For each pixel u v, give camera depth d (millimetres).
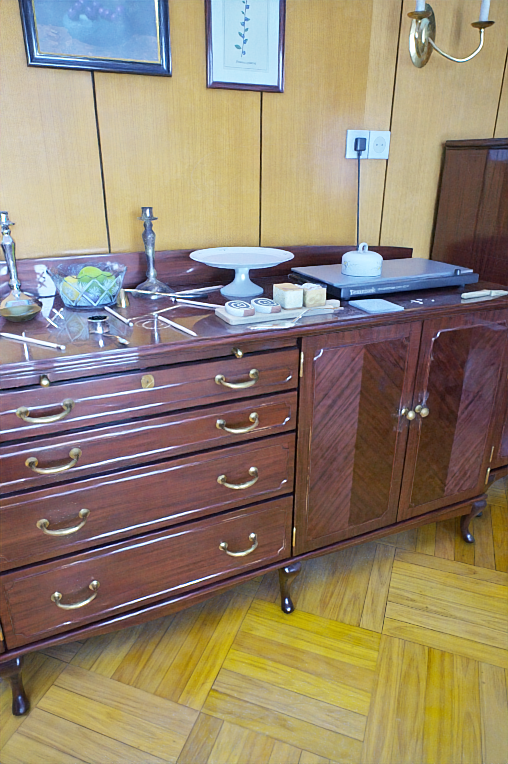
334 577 1698
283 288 1255
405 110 1743
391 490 1562
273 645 1457
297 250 1704
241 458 1279
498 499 2100
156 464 1183
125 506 1186
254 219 1652
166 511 1240
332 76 1596
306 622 1531
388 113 1720
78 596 1218
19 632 1184
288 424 1305
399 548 1828
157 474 1193
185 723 1253
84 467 1108
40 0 1229
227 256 1509
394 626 1520
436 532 1909
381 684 1350
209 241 1614
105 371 1055
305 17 1502
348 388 1347
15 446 1031
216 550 1350
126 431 1121
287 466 1350
